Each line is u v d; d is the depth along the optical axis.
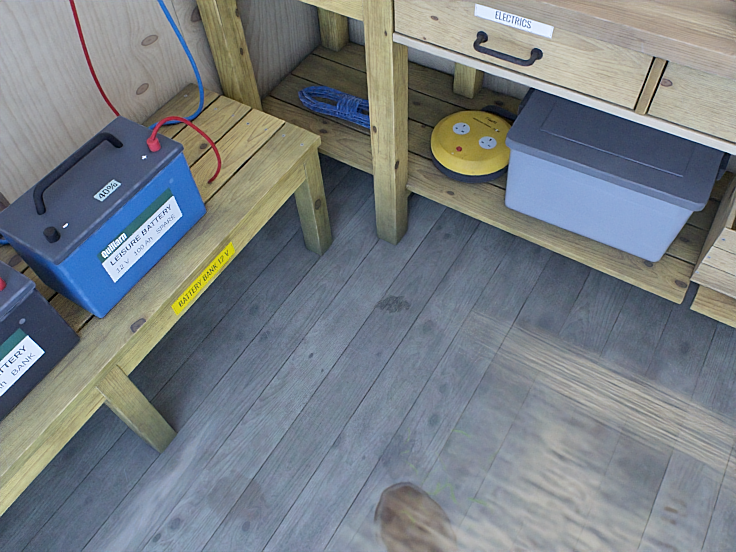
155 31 1.488
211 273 1.379
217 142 1.528
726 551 1.344
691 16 0.967
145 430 1.413
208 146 1.510
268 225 1.925
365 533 1.396
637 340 1.644
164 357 1.674
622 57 1.040
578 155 1.400
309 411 1.568
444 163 1.680
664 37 0.942
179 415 1.577
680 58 0.952
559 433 1.509
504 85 1.902
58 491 1.479
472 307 1.724
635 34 0.963
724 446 1.474
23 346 1.087
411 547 1.374
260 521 1.420
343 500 1.439
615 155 1.395
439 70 1.997
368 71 1.380
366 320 1.714
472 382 1.595
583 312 1.700
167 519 1.431
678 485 1.427
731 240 1.340
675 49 0.946
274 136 1.521
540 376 1.597
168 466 1.502
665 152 1.390
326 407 1.573
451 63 1.950
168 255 1.323
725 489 1.418
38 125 1.324
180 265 1.306
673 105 1.054
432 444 1.506
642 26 0.957
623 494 1.421
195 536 1.407
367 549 1.376
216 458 1.509
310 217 1.710
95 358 1.187
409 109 1.885
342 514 1.421
